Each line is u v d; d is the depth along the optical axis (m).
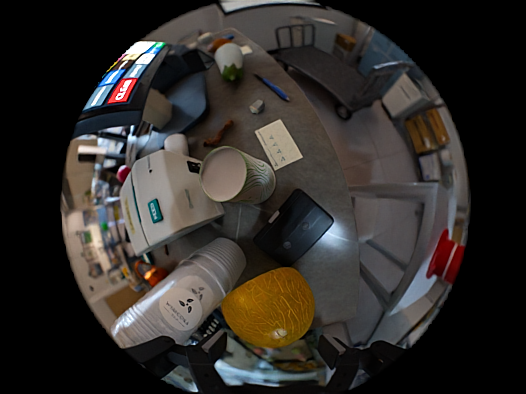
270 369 0.359
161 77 0.164
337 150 0.968
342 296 0.199
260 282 0.134
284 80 0.180
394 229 0.886
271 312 0.102
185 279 0.109
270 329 0.090
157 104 0.157
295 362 0.266
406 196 0.436
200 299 0.101
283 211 0.179
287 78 0.178
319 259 0.204
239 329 0.096
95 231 1.268
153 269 0.255
